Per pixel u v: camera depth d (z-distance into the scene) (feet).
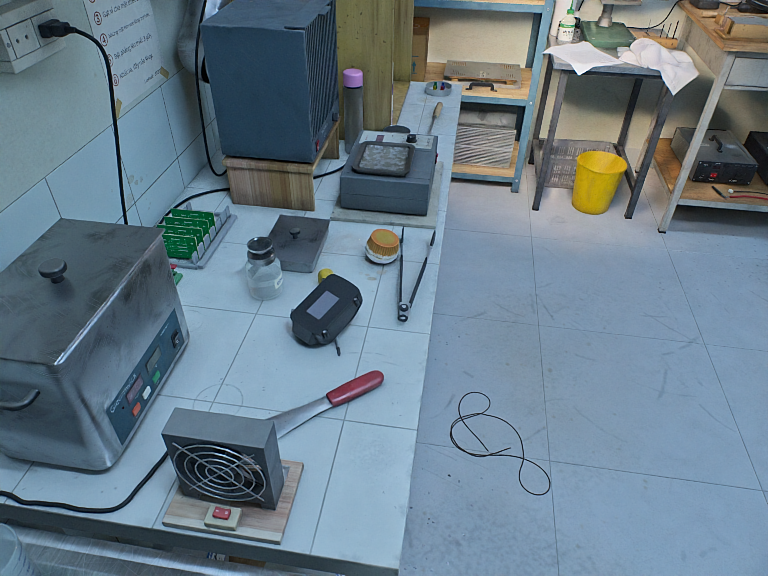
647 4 8.726
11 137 2.677
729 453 5.684
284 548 2.245
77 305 2.251
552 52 7.915
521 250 8.322
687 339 6.931
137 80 3.635
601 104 9.771
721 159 8.456
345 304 3.064
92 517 2.335
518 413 6.037
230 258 3.710
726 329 7.076
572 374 6.470
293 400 2.815
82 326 2.159
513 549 4.911
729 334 7.007
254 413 2.751
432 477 5.438
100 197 3.386
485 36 9.376
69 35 2.987
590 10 8.898
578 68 7.521
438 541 4.957
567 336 6.946
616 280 7.805
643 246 8.437
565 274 7.895
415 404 2.804
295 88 3.606
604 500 5.276
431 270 3.637
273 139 3.856
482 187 9.732
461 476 5.450
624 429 5.894
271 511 2.322
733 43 6.908
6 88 2.617
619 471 5.513
